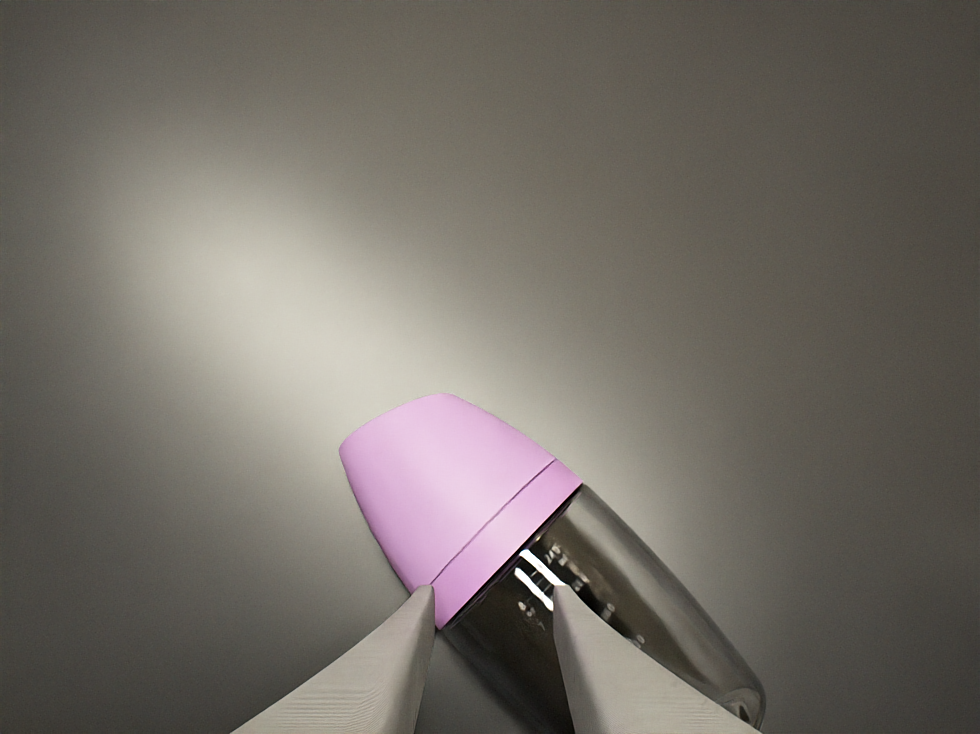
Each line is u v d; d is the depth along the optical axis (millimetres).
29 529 268
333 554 271
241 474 277
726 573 277
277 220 307
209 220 305
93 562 266
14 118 314
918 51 349
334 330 295
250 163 314
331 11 337
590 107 330
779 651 270
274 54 329
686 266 311
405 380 291
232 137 317
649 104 333
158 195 307
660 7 348
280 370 289
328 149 317
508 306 302
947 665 272
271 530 272
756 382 298
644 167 323
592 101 331
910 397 300
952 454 294
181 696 255
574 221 314
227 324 293
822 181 326
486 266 306
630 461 287
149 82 322
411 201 313
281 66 328
